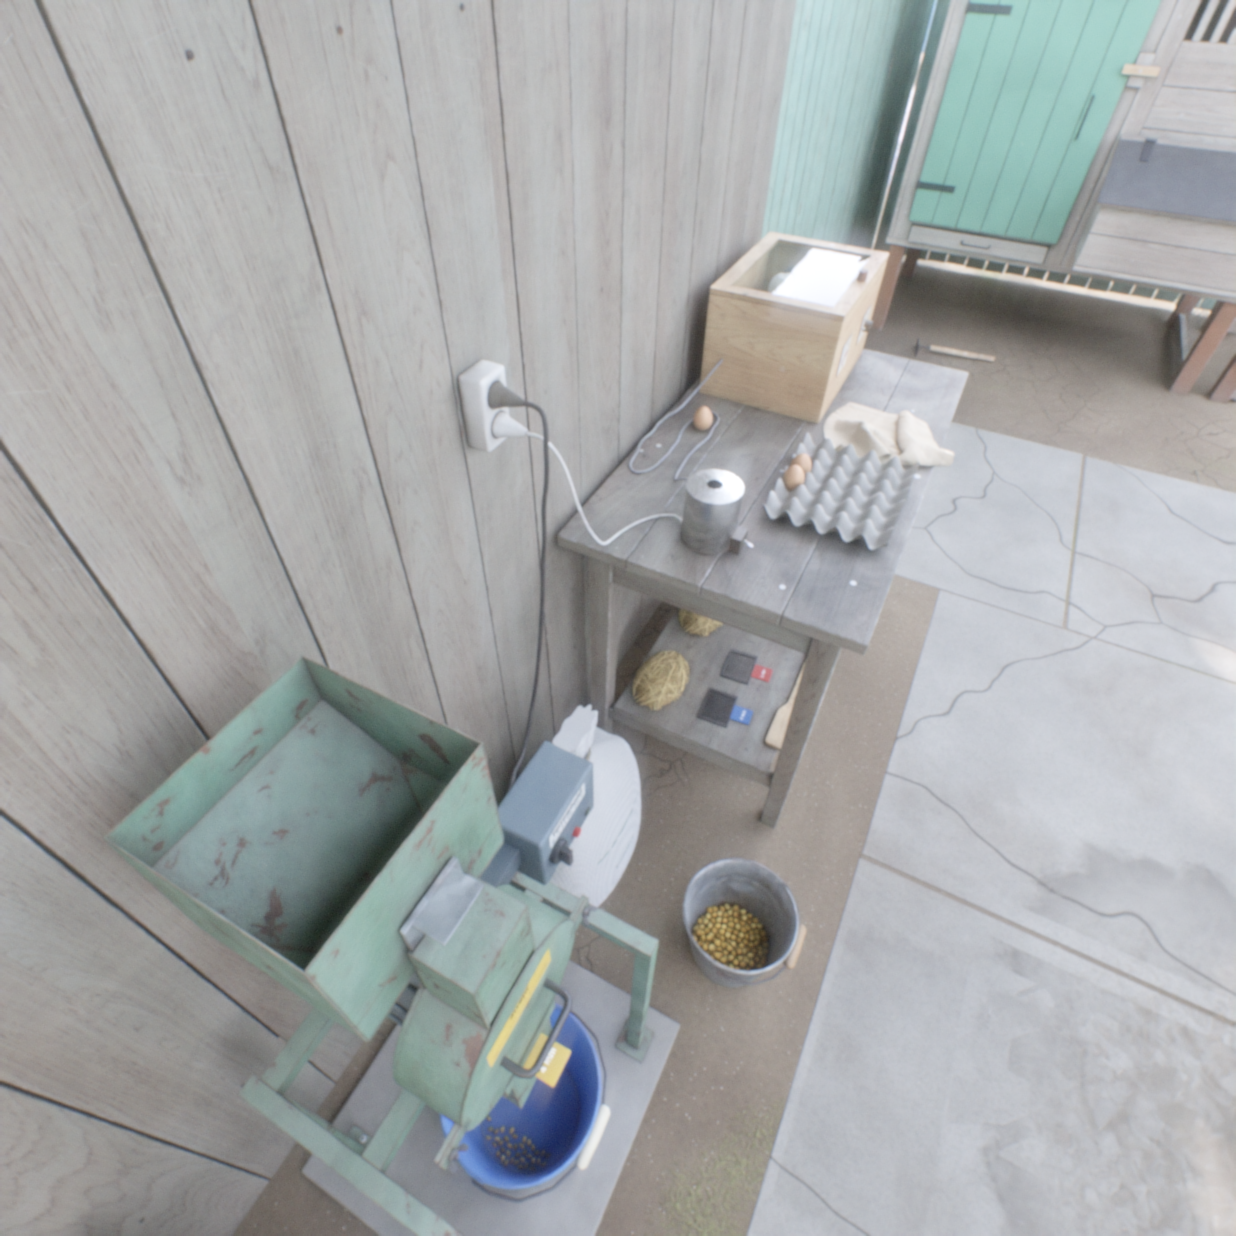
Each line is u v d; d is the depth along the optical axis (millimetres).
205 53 546
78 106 488
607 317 1284
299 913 672
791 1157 1310
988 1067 1411
